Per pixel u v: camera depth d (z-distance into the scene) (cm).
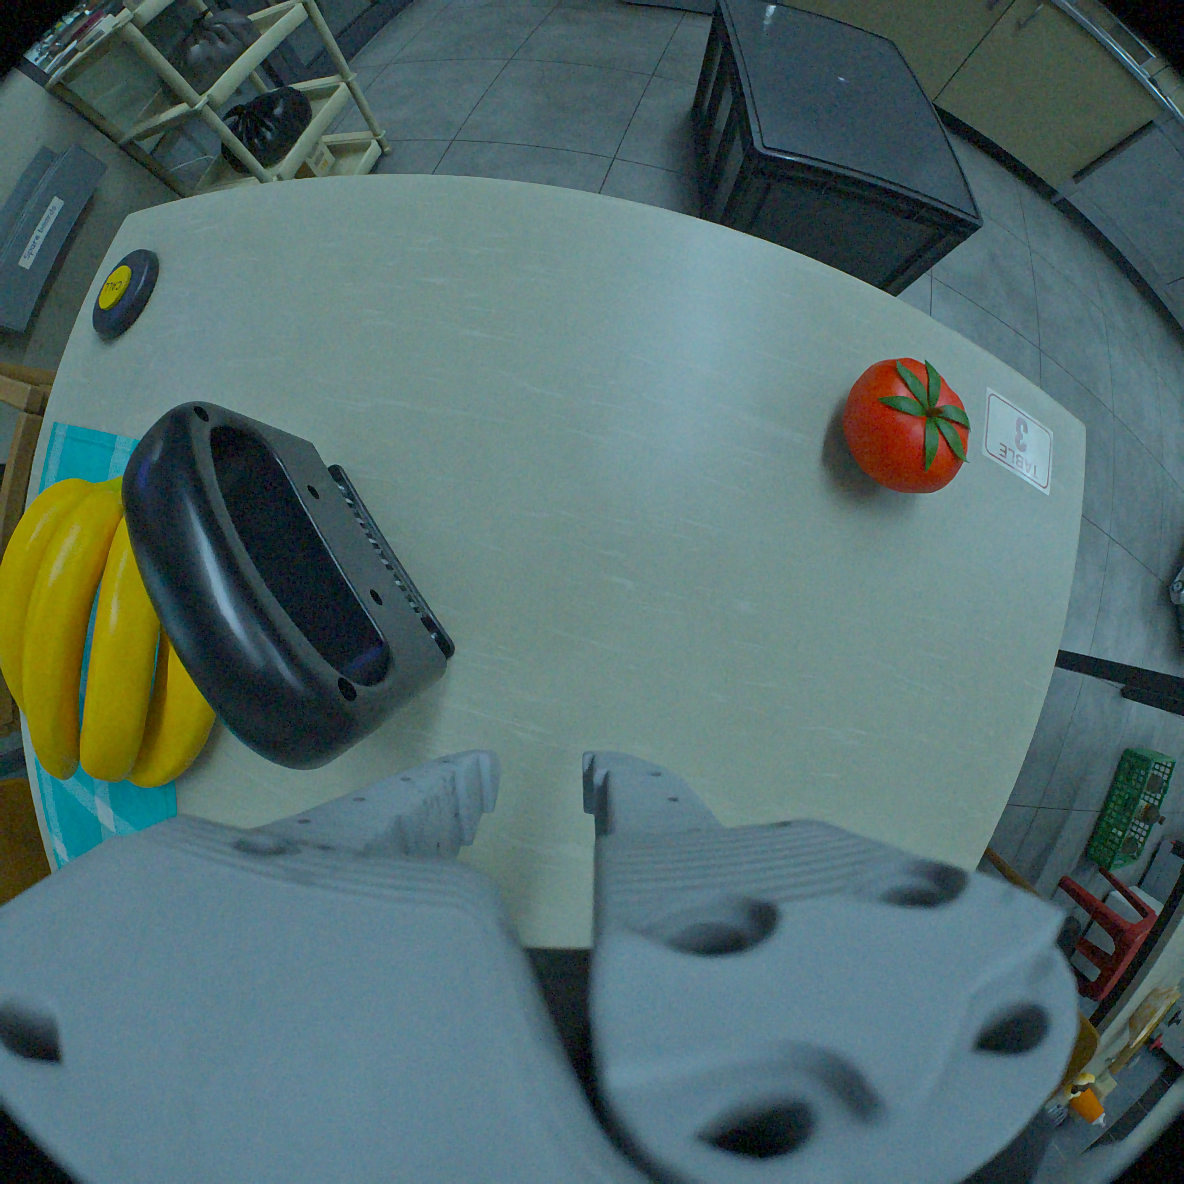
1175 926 25.5
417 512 20.9
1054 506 20.9
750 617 21.2
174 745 18.5
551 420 20.7
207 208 19.5
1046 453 20.6
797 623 21.3
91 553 14.4
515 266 20.2
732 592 21.2
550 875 22.0
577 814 21.8
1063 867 101.4
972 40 41.4
